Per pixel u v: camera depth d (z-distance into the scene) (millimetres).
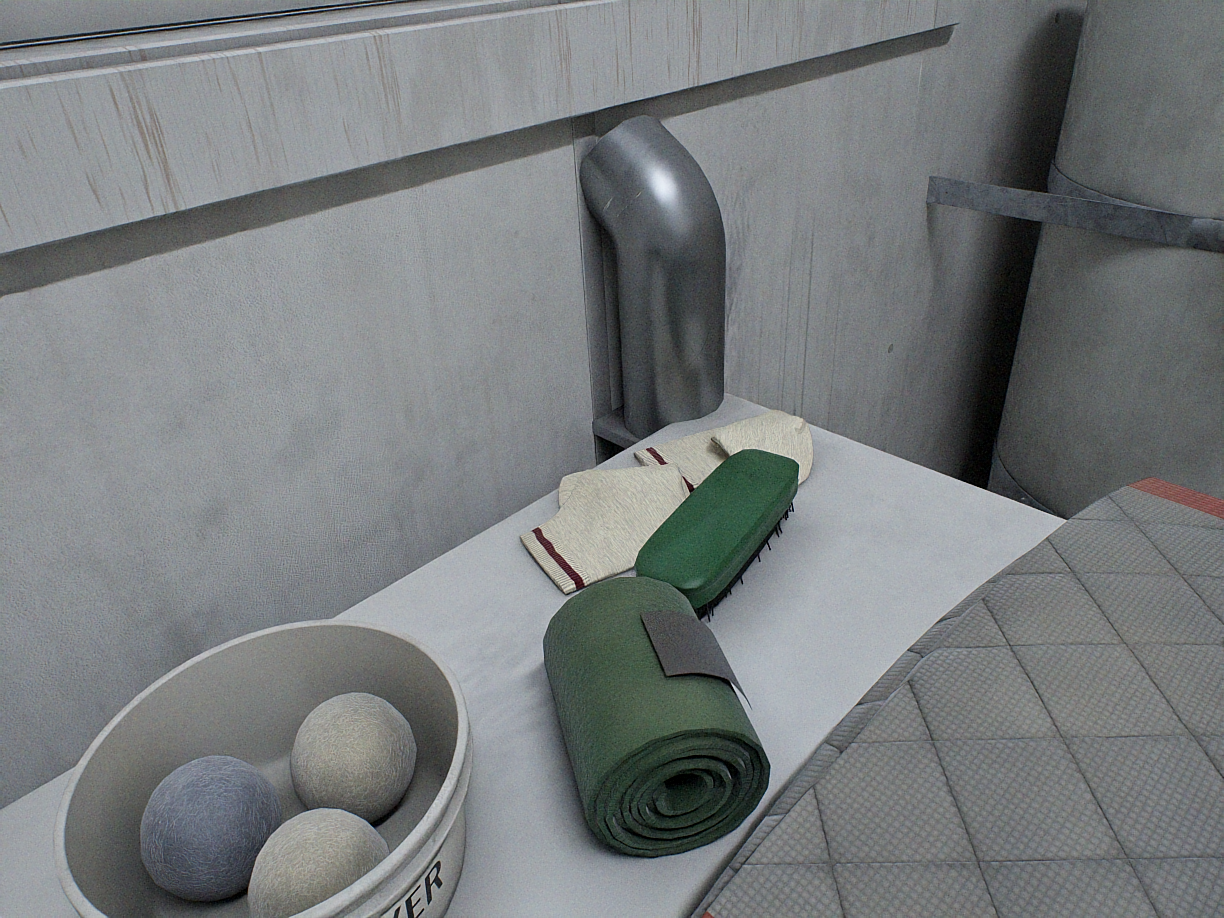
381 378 687
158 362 562
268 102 539
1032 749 365
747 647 569
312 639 478
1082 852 324
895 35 1011
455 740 441
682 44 773
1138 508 523
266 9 604
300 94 551
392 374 694
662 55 761
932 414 1533
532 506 717
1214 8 939
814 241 1070
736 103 880
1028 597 449
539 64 672
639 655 447
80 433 543
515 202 723
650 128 749
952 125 1224
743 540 586
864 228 1146
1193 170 1007
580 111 717
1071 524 507
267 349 612
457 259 701
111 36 550
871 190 1126
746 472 654
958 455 1700
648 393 816
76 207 484
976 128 1280
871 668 548
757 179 947
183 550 617
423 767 491
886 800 347
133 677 623
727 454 755
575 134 740
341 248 626
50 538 551
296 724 498
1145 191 1059
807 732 508
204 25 586
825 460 754
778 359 1103
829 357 1196
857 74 1015
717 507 617
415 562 779
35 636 565
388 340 680
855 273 1169
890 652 558
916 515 681
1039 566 472
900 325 1321
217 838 400
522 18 648
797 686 538
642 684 431
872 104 1059
